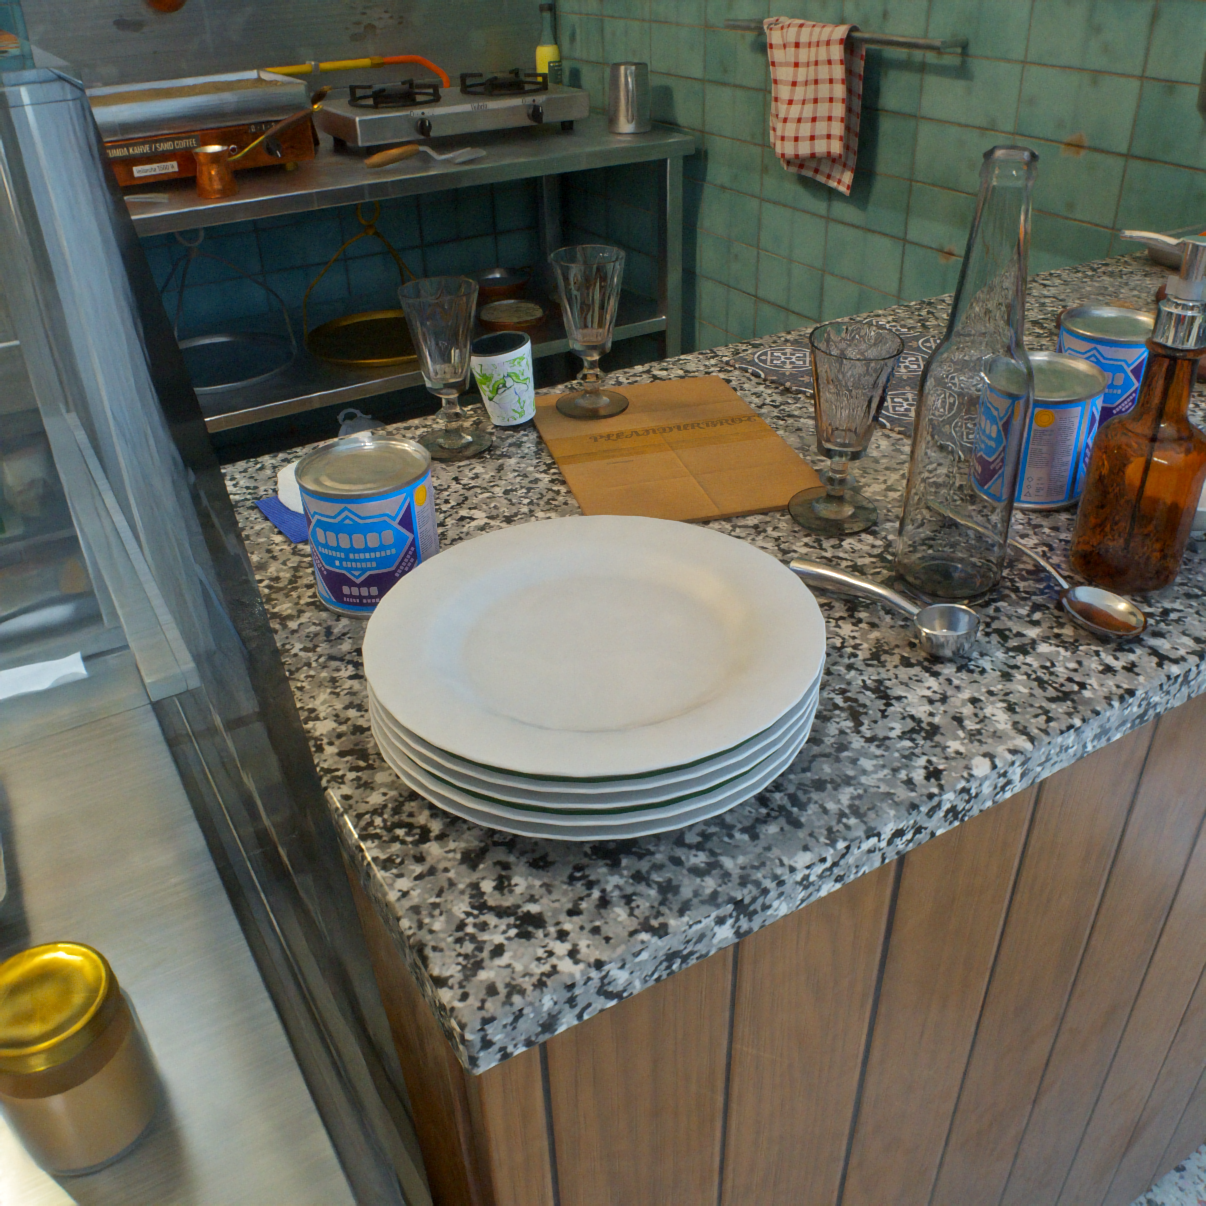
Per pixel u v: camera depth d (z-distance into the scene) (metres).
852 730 0.531
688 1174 0.577
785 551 0.679
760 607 0.531
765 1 1.989
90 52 2.157
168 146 1.887
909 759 0.512
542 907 0.441
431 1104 0.536
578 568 0.582
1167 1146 1.123
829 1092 0.620
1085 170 1.536
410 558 0.617
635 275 2.652
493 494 0.755
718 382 0.912
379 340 2.343
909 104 1.775
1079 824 0.631
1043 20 1.520
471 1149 0.498
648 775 0.439
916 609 0.588
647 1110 0.523
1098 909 0.708
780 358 0.960
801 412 0.864
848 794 0.493
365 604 0.621
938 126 1.738
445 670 0.502
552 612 0.551
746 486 0.748
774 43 1.885
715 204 2.300
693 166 2.326
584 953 0.421
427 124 2.121
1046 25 1.518
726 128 2.194
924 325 1.036
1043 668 0.569
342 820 0.488
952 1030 0.672
